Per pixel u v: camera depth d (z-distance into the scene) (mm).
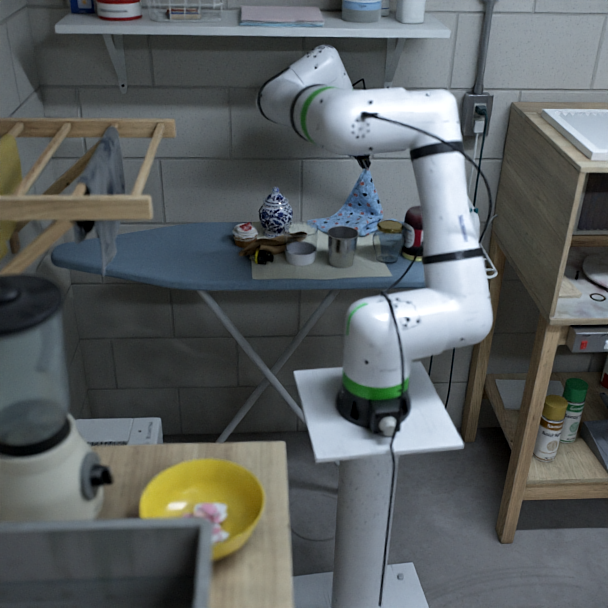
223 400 2625
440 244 1504
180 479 1206
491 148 2220
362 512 1666
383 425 1468
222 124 2133
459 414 2725
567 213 1761
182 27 1769
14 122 1649
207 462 1213
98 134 1674
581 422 2393
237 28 1778
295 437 2689
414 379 1677
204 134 2144
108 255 1481
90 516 1163
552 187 1849
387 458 1597
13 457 1079
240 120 2131
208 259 1932
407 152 2210
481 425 2758
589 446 2289
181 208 2254
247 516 1177
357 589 1794
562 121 1915
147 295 2395
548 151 1872
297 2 1982
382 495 1648
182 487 1210
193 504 1206
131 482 1263
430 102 1485
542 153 1912
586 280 2051
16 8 1856
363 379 1485
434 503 2427
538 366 1957
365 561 1744
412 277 1875
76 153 2149
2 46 1751
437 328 1465
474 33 2051
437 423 1547
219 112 2115
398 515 2378
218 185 2224
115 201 1282
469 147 2214
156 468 1293
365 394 1502
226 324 2060
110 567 1009
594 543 2299
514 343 2581
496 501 2441
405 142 1484
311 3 1985
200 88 2078
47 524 982
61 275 2244
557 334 1908
